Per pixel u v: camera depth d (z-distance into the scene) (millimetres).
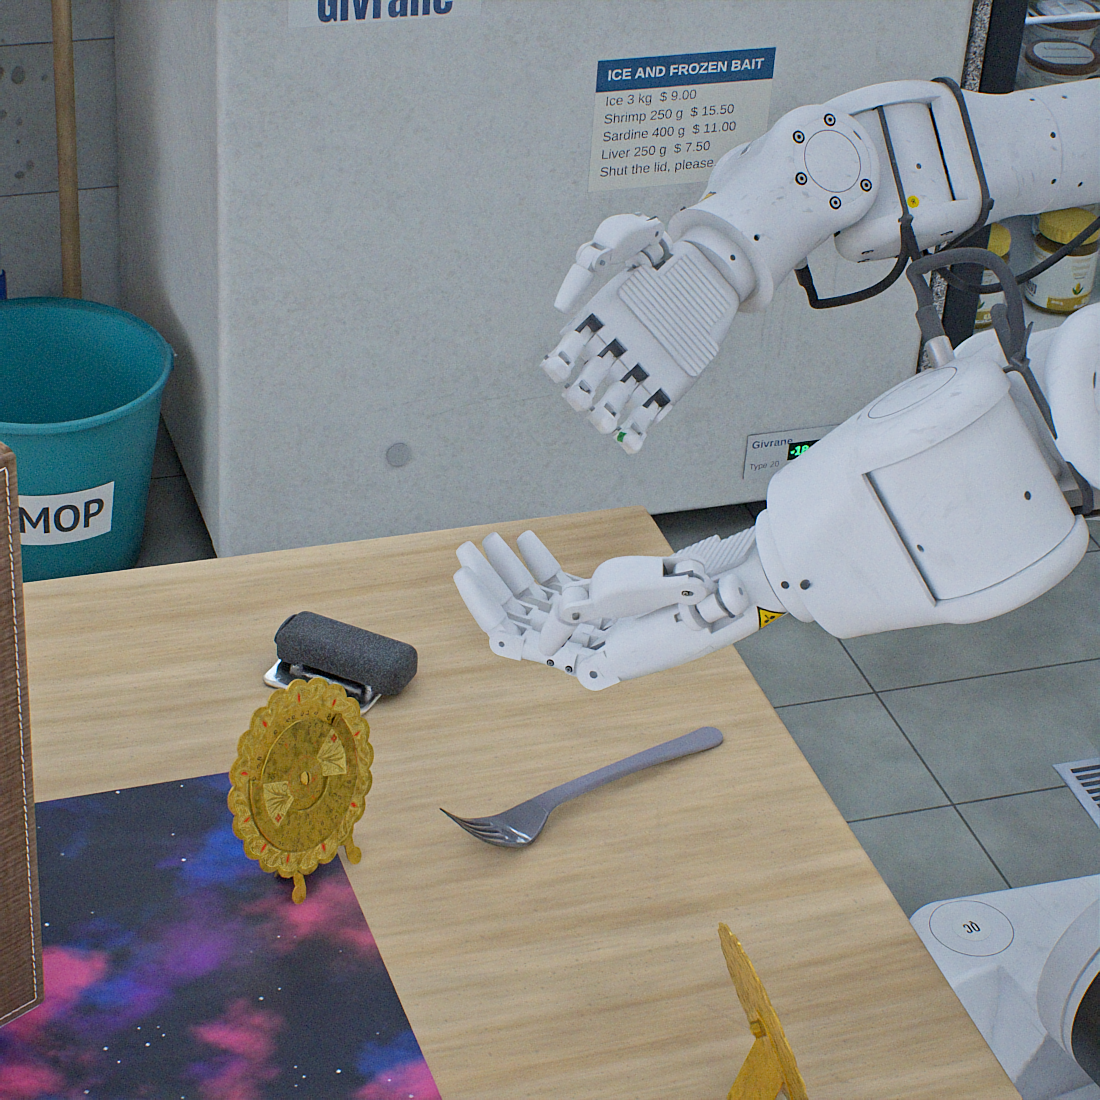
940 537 1164
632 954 1354
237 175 2790
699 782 1471
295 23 2718
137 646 1544
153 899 1365
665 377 1627
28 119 3391
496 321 2983
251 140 2773
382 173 2840
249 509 3016
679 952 1357
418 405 3011
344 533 3073
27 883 1252
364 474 3038
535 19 2798
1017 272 3561
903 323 3157
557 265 2968
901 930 1381
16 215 3456
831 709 2977
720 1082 1284
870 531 1175
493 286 2957
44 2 3315
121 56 3266
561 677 1543
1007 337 1184
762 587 1207
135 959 1328
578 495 3146
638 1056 1295
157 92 3066
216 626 1564
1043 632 3124
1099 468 1172
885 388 3200
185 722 1488
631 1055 1295
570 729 1503
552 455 3104
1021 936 2109
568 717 1512
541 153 2886
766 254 1640
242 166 2786
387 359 2966
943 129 1717
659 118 2907
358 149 2817
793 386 3157
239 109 2751
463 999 1320
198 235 2936
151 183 3176
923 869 2761
